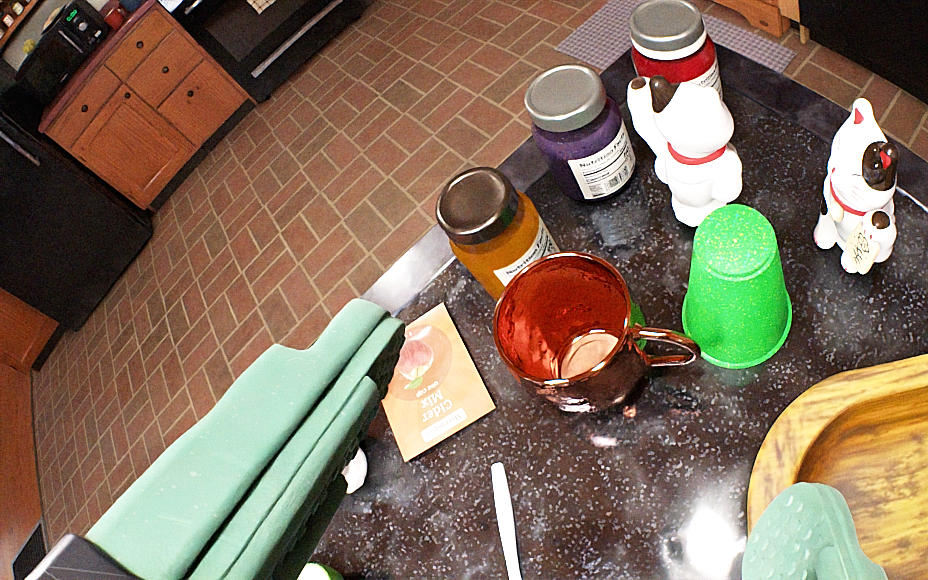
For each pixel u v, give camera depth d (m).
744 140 0.433
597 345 0.412
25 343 2.606
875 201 0.268
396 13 2.654
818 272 0.356
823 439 0.269
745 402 0.343
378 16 2.723
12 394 2.971
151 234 2.659
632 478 0.356
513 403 0.422
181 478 0.053
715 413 0.350
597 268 0.361
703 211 0.404
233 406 0.066
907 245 0.325
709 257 0.294
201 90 2.525
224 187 2.581
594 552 0.342
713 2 1.770
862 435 0.272
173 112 2.501
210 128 2.678
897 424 0.261
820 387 0.262
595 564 0.338
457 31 2.326
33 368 2.809
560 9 2.104
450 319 0.477
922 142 1.176
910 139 1.201
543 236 0.409
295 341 1.874
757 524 0.107
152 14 2.132
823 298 0.346
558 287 0.392
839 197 0.301
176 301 2.336
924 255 0.315
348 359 0.083
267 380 0.072
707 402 0.356
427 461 0.430
